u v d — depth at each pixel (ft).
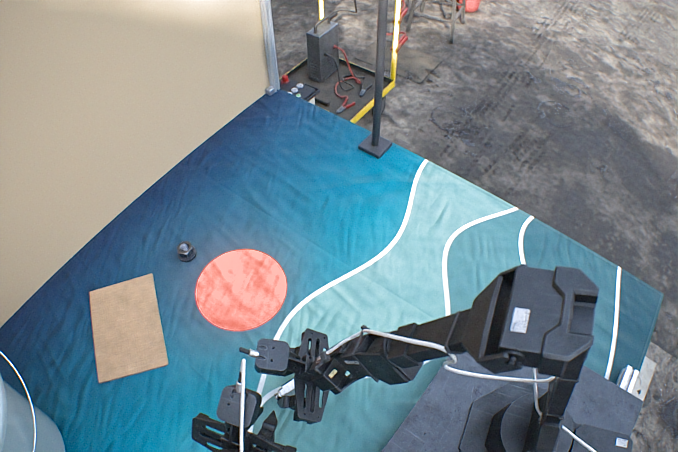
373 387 2.680
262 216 3.433
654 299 2.915
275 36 9.678
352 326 2.916
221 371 2.751
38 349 2.804
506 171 7.265
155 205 3.520
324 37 7.149
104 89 2.813
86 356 2.789
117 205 3.423
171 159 3.688
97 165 3.076
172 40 3.072
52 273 3.144
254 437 1.976
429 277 3.106
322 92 7.649
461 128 7.859
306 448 2.473
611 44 9.742
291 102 4.179
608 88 8.659
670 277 5.997
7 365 2.720
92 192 3.150
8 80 2.192
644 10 11.107
